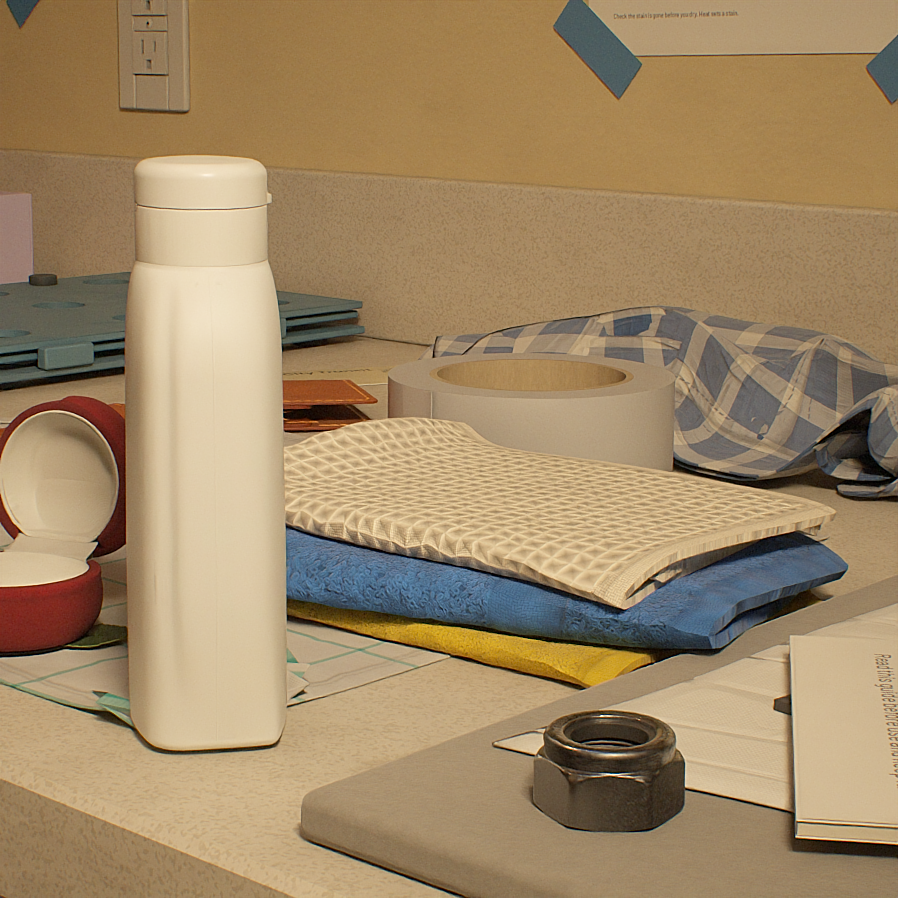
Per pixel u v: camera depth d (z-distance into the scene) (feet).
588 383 2.829
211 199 1.685
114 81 4.722
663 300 3.685
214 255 1.694
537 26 3.873
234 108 4.463
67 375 3.711
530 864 1.427
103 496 2.131
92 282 4.454
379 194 4.121
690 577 2.016
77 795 1.668
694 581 1.998
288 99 4.348
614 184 3.802
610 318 3.181
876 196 3.439
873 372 2.880
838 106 3.464
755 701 1.765
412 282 4.093
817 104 3.491
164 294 1.685
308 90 4.304
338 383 3.382
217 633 1.713
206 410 1.675
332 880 1.497
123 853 1.624
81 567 2.057
